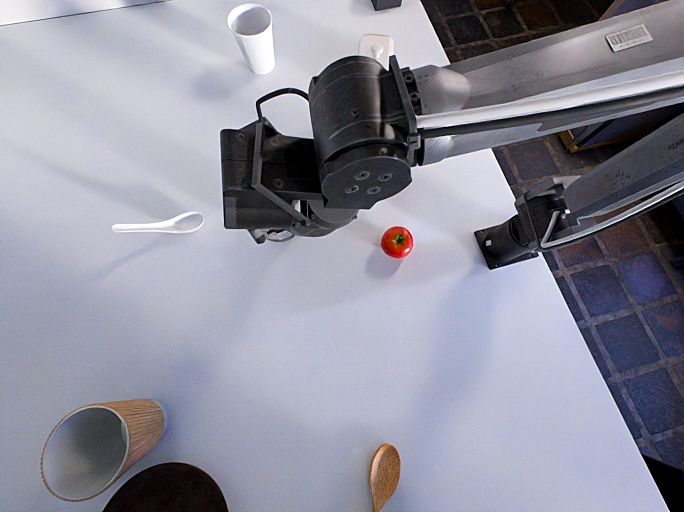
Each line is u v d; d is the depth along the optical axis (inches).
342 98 6.20
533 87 5.89
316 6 28.08
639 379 52.27
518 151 65.17
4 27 26.42
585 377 19.20
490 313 20.23
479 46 73.62
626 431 18.36
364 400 18.51
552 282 20.94
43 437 17.60
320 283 20.56
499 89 6.02
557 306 20.46
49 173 22.50
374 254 21.24
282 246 21.26
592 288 56.74
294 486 17.15
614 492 17.44
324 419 18.16
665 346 53.98
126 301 19.92
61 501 16.74
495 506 17.10
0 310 19.59
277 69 25.84
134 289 20.16
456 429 18.17
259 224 8.72
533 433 18.21
